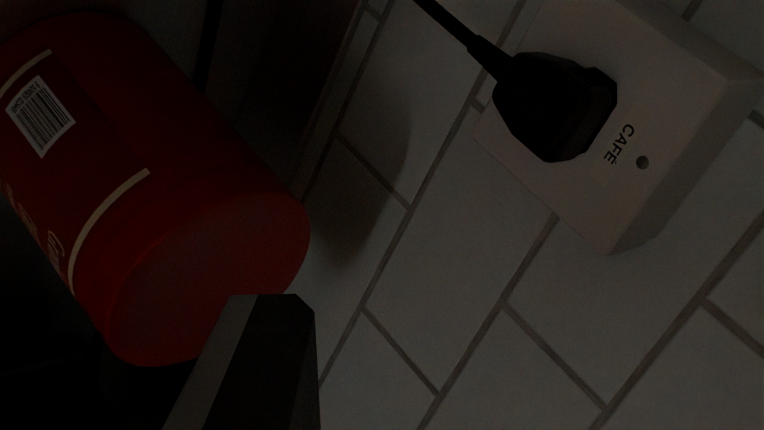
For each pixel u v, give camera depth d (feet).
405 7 1.608
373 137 1.702
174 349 1.457
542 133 1.164
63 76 1.425
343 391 1.851
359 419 1.827
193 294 1.392
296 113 1.816
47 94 1.413
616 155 1.184
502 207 1.513
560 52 1.224
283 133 1.852
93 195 1.316
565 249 1.438
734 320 1.267
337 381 1.860
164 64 1.519
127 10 1.595
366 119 1.709
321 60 1.746
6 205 1.715
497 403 1.574
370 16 1.669
